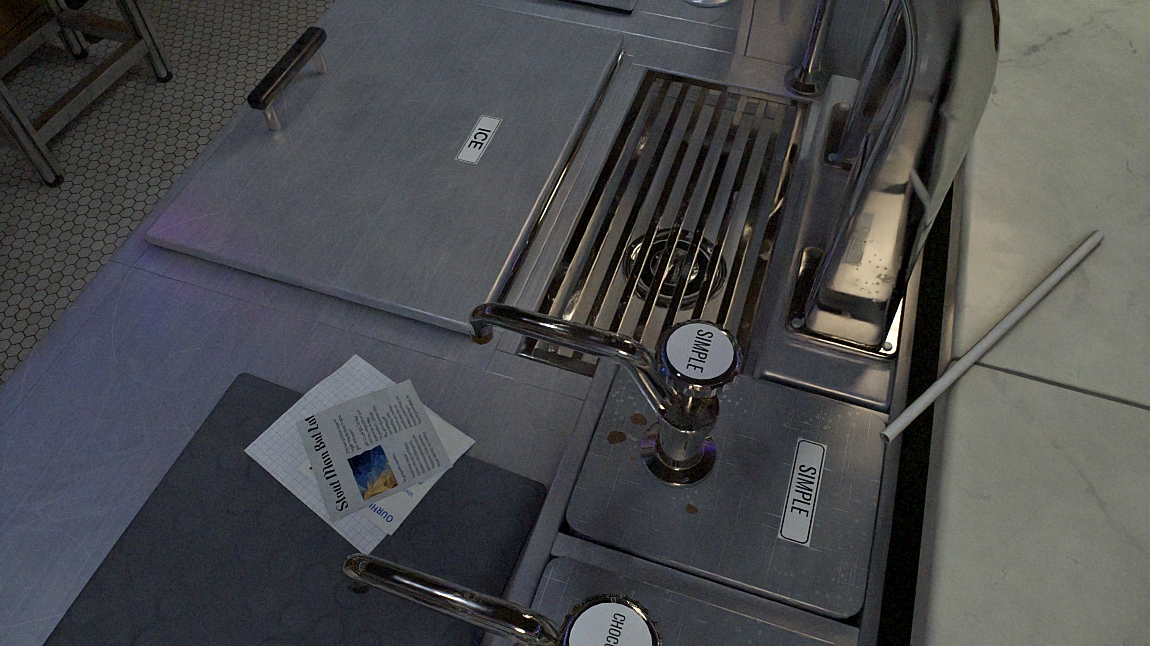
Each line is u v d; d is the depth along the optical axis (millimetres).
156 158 1884
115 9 2253
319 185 673
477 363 586
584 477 433
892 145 376
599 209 713
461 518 511
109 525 515
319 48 740
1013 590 337
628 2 822
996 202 469
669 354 359
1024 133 504
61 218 1775
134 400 570
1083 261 442
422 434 545
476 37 791
